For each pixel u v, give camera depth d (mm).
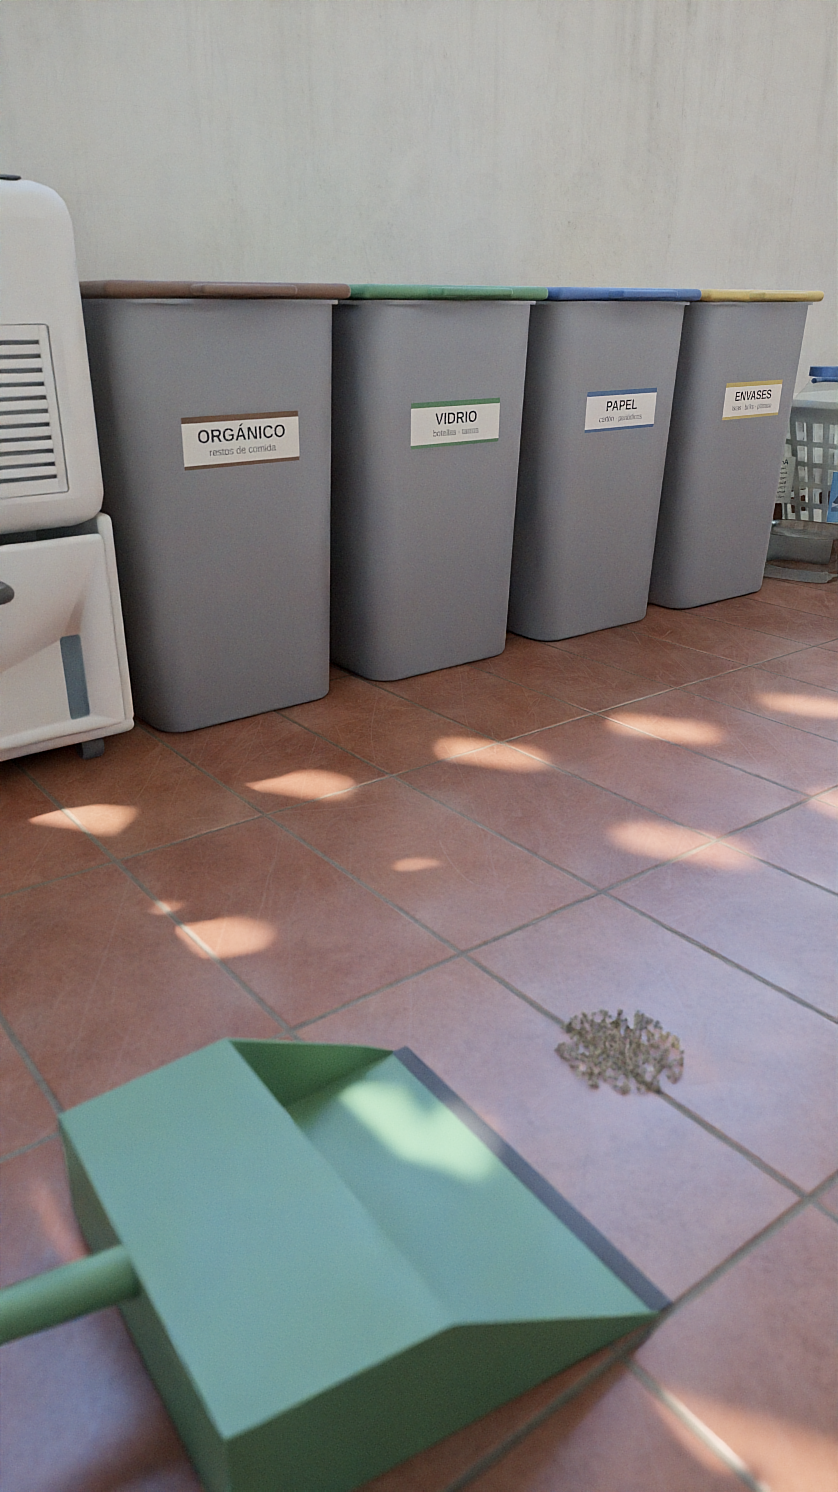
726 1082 616
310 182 1368
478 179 1520
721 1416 430
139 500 1022
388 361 1129
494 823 929
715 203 1823
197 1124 495
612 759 1061
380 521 1198
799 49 1835
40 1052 643
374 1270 419
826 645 1421
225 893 818
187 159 1265
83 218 1215
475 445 1238
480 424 1232
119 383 978
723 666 1338
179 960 734
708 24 1694
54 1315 406
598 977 714
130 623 1110
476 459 1246
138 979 713
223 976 716
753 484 1587
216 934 765
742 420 1521
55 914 790
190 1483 406
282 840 900
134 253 1261
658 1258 502
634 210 1716
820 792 988
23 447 905
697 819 936
